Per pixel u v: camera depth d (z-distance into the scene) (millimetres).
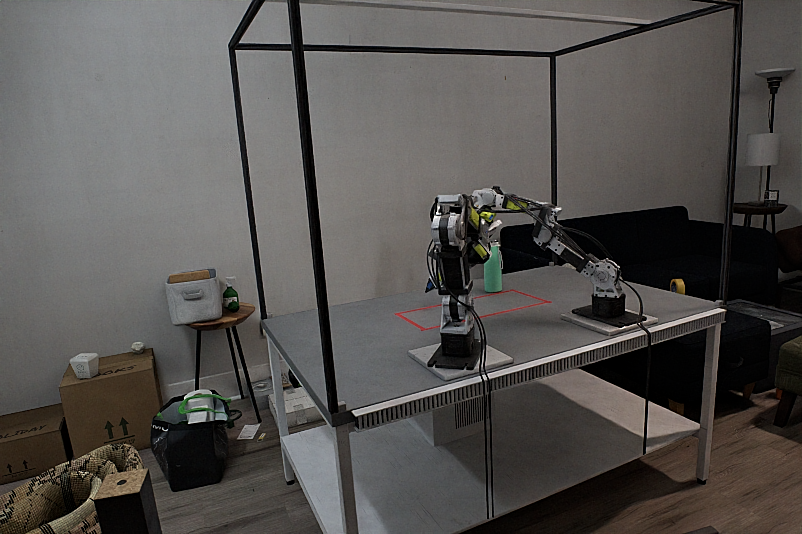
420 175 3262
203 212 2744
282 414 2059
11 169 2345
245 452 2392
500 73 3393
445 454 1875
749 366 2363
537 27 3460
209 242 2782
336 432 1229
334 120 2969
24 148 2354
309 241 3021
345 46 1950
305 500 2021
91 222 2524
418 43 3113
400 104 3127
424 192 3293
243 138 1849
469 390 1327
